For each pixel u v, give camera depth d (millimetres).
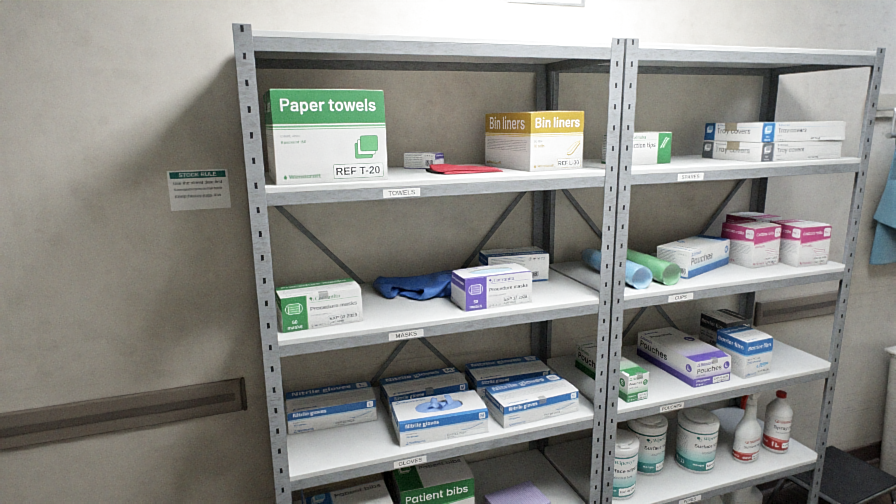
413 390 1582
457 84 1653
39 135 1349
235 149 1495
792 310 2269
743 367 1756
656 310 2067
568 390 1569
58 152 1368
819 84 2097
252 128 1127
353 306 1331
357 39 1160
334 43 1147
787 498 2419
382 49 1179
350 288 1325
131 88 1390
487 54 1255
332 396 1554
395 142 1629
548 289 1577
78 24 1329
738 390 1726
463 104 1671
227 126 1477
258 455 1689
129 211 1444
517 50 1275
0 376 1426
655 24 1824
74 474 1532
